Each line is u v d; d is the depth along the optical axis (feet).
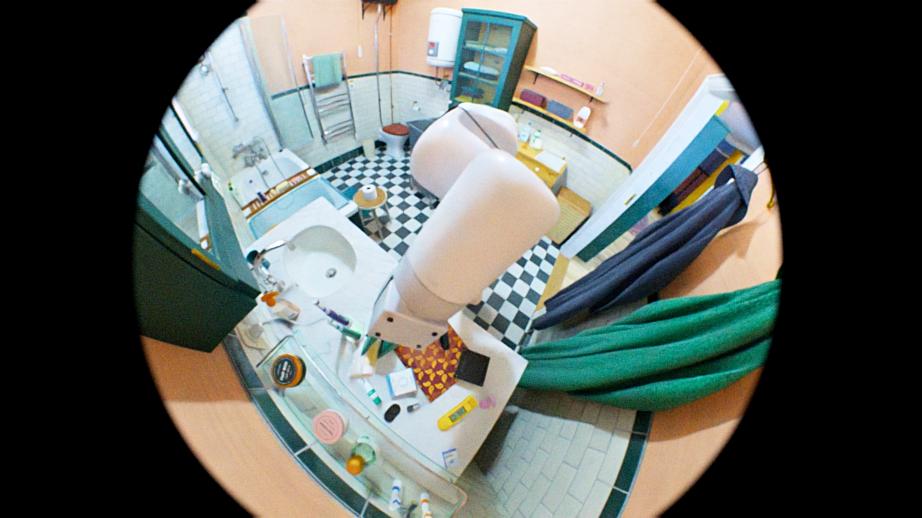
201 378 0.445
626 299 1.853
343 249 3.014
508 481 1.599
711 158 7.804
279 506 0.283
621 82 3.233
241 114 3.294
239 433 0.432
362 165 8.117
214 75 1.902
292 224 2.557
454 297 0.438
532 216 0.316
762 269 0.530
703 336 0.646
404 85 7.265
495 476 1.831
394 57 6.129
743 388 0.384
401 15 4.647
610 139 4.494
